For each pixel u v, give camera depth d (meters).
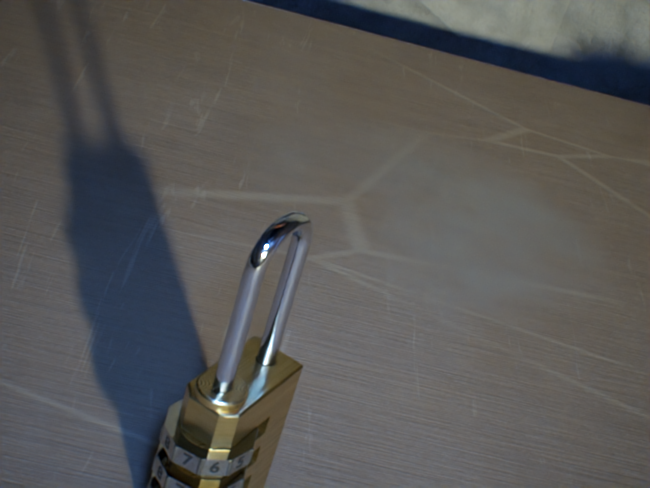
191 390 0.189
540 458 0.256
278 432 0.208
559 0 0.524
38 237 0.276
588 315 0.308
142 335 0.257
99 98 0.337
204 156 0.325
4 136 0.308
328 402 0.254
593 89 0.541
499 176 0.359
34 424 0.227
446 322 0.289
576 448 0.262
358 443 0.246
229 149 0.332
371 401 0.258
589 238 0.341
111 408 0.236
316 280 0.290
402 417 0.256
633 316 0.313
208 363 0.254
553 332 0.297
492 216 0.336
